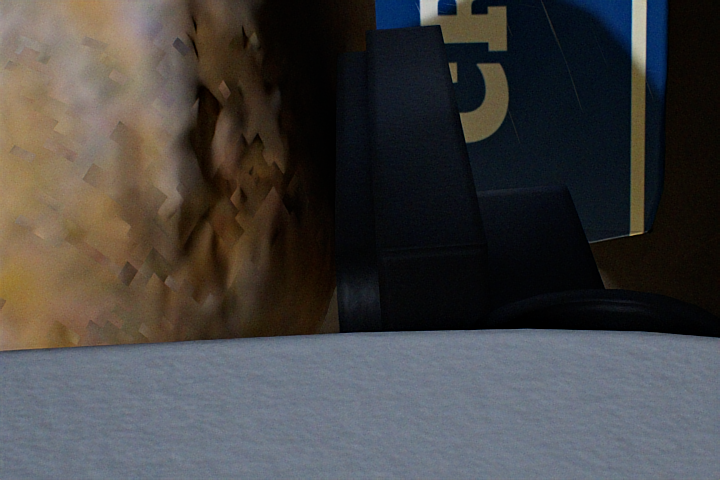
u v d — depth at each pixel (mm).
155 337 90
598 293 70
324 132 105
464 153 81
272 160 96
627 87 208
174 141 89
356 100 95
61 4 89
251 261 96
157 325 90
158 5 89
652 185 212
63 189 87
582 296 70
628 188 212
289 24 99
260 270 97
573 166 212
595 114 210
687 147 381
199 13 91
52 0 89
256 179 95
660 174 211
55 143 87
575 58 208
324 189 103
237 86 93
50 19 89
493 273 87
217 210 93
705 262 390
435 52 98
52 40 89
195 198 91
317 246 103
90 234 87
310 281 103
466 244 70
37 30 89
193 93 90
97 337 88
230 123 93
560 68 208
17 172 86
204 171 91
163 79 89
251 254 96
